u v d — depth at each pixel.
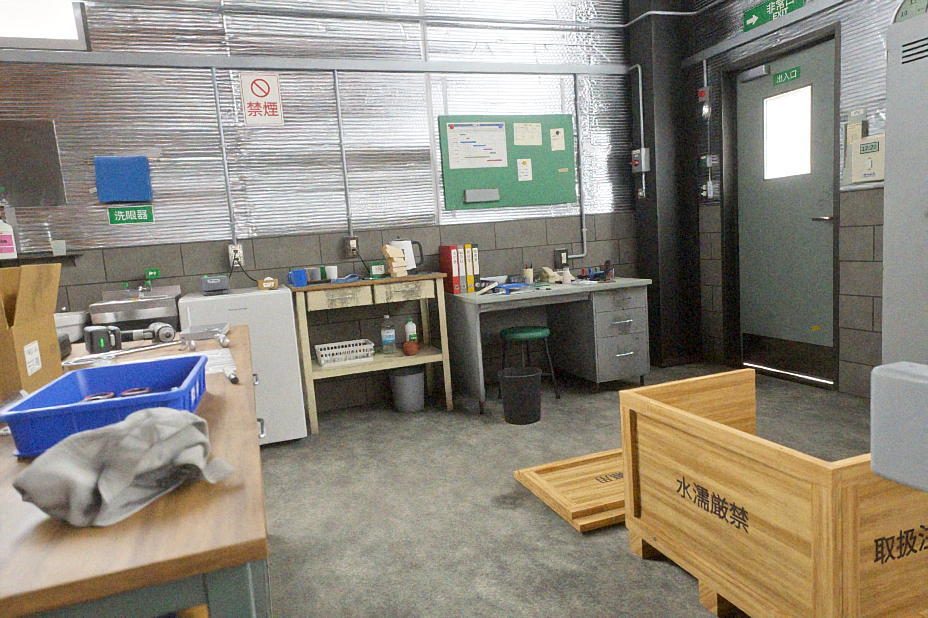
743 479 1.588
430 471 2.933
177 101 3.668
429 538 2.282
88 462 0.708
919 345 2.683
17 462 0.890
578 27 4.498
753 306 4.404
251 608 0.620
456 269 4.035
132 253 3.662
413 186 4.195
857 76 3.395
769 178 4.147
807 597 1.441
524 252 4.521
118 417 0.923
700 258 4.695
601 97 4.615
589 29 4.529
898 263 2.726
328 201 4.014
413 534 2.323
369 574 2.068
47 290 1.444
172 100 3.658
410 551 2.199
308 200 3.971
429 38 4.138
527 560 2.080
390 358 3.857
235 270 3.863
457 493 2.660
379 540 2.297
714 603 1.723
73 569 0.566
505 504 2.517
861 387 3.576
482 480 2.779
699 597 1.782
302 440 3.554
